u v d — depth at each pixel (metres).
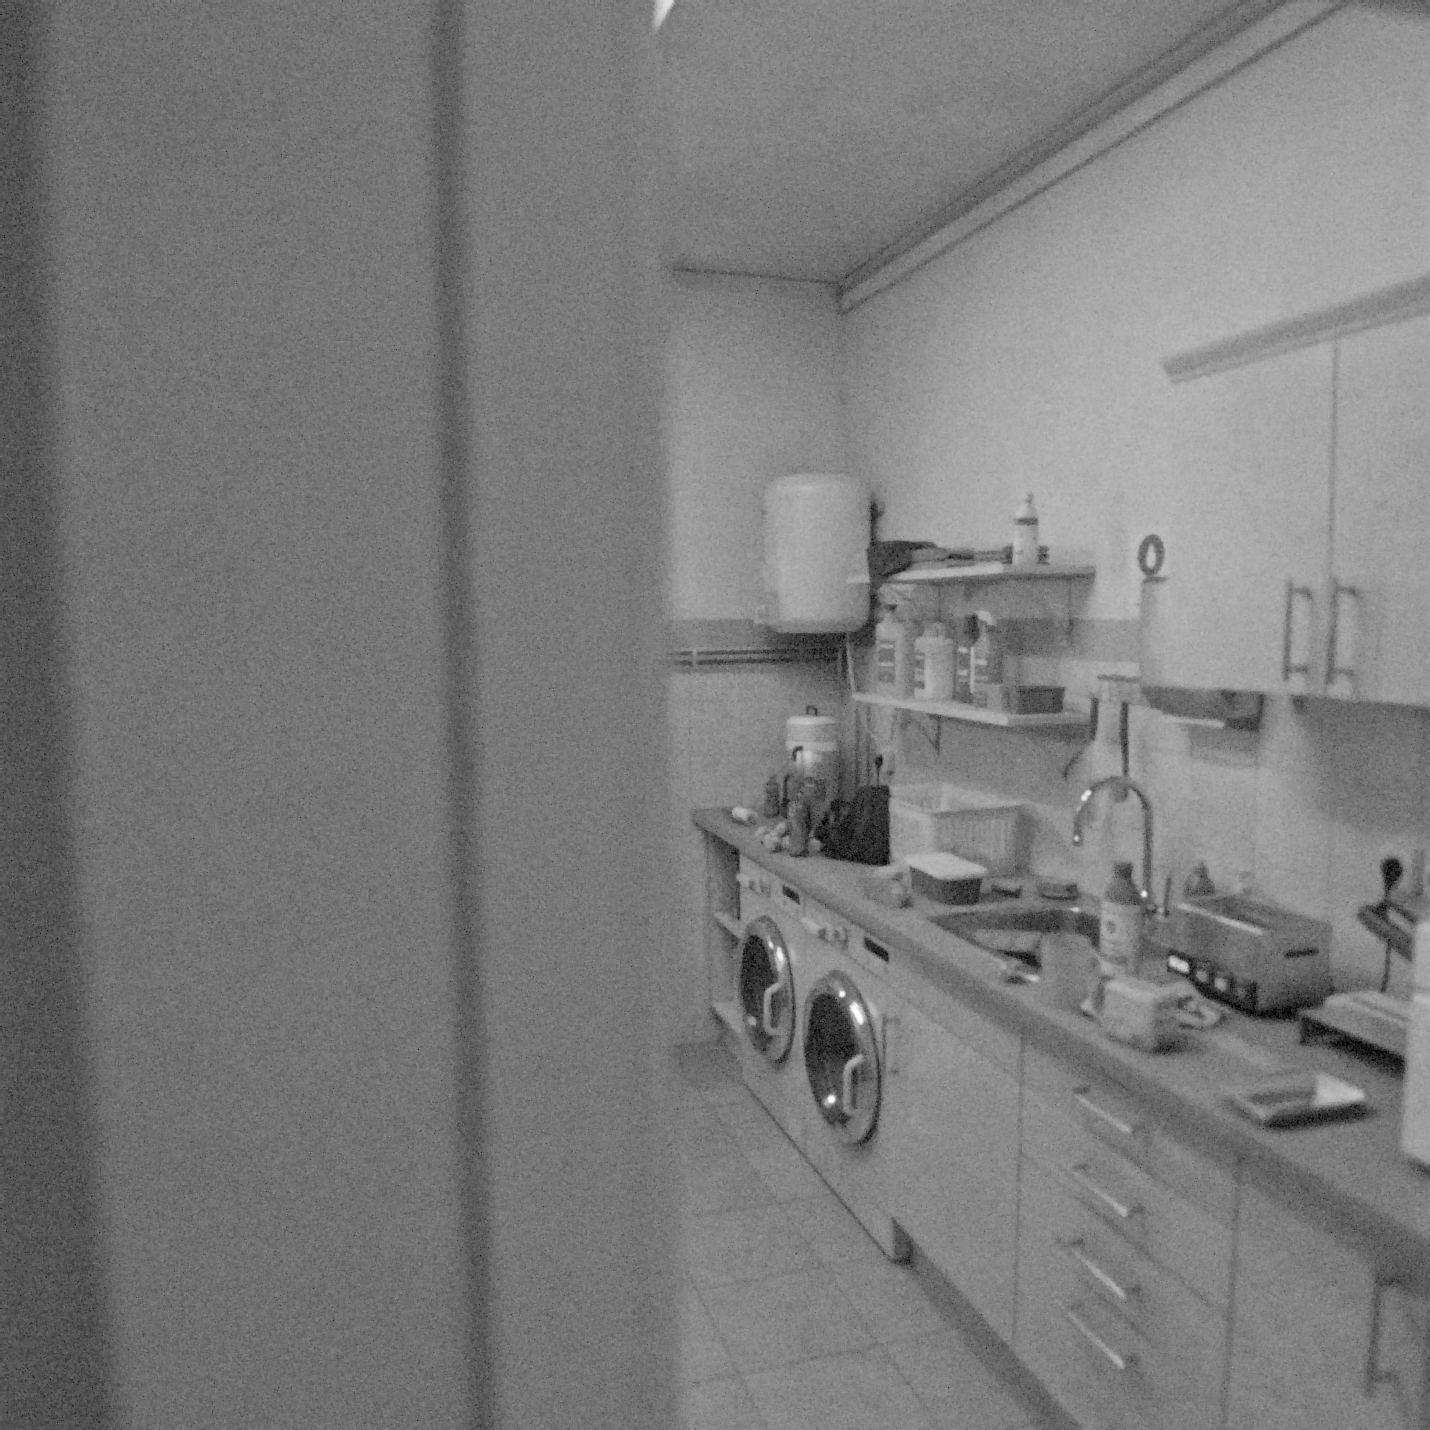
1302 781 2.271
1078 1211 2.055
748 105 2.761
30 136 0.417
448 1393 0.525
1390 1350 1.405
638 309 0.540
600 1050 0.522
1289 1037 1.945
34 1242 0.380
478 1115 0.511
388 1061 0.505
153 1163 0.479
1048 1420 2.276
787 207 3.470
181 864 0.474
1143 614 2.544
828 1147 3.245
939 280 3.626
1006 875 3.192
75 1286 0.428
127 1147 0.476
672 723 0.644
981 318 3.390
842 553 3.949
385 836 0.497
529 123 0.480
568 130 0.485
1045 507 3.108
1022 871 3.239
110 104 0.443
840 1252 2.931
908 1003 2.700
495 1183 0.513
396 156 0.476
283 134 0.462
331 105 0.467
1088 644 2.942
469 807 0.498
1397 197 2.003
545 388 0.491
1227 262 2.415
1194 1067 1.824
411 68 0.475
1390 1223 1.358
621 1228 0.532
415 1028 0.508
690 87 2.662
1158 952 2.525
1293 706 2.287
